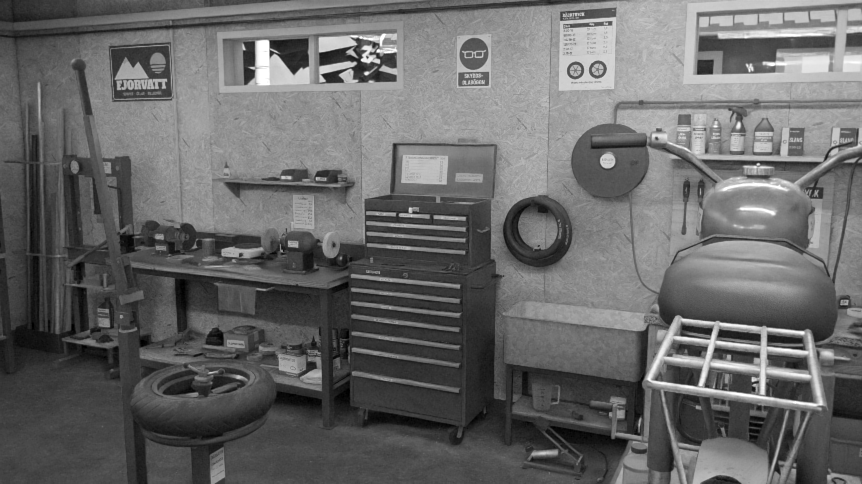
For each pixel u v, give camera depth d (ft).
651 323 11.046
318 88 15.305
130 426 8.561
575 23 12.943
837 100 11.342
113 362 17.770
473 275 12.897
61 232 18.569
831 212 11.652
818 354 2.917
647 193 12.842
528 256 13.280
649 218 12.888
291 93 15.615
